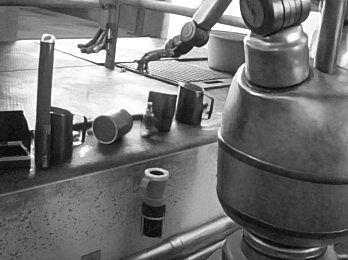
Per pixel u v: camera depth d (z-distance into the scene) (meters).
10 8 2.503
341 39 1.235
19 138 1.148
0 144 1.115
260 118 1.048
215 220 1.616
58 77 1.908
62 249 1.148
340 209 1.055
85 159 1.203
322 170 1.020
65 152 1.169
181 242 1.447
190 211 1.545
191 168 1.500
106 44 1.014
